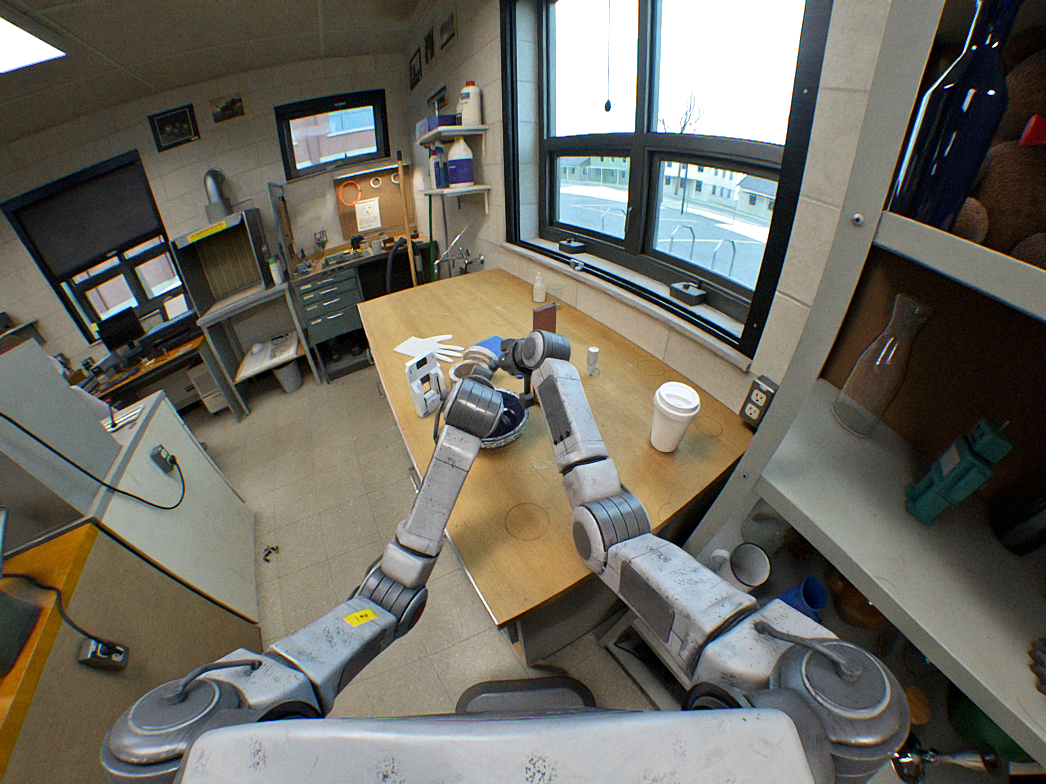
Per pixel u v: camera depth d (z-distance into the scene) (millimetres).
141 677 339
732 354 661
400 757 78
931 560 187
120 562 440
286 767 64
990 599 130
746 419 652
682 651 213
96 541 387
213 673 140
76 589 288
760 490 328
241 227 1670
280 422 2045
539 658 922
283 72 1207
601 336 992
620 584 340
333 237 2256
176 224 1377
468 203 1581
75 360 1211
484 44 856
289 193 1822
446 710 851
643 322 902
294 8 698
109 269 1236
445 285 1378
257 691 139
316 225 2111
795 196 402
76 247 936
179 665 468
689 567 285
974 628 119
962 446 182
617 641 973
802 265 446
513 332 1013
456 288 1339
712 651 176
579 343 958
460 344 964
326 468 1736
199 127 1107
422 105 1608
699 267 873
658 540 350
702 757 73
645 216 953
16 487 251
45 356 348
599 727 91
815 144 314
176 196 1271
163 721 75
